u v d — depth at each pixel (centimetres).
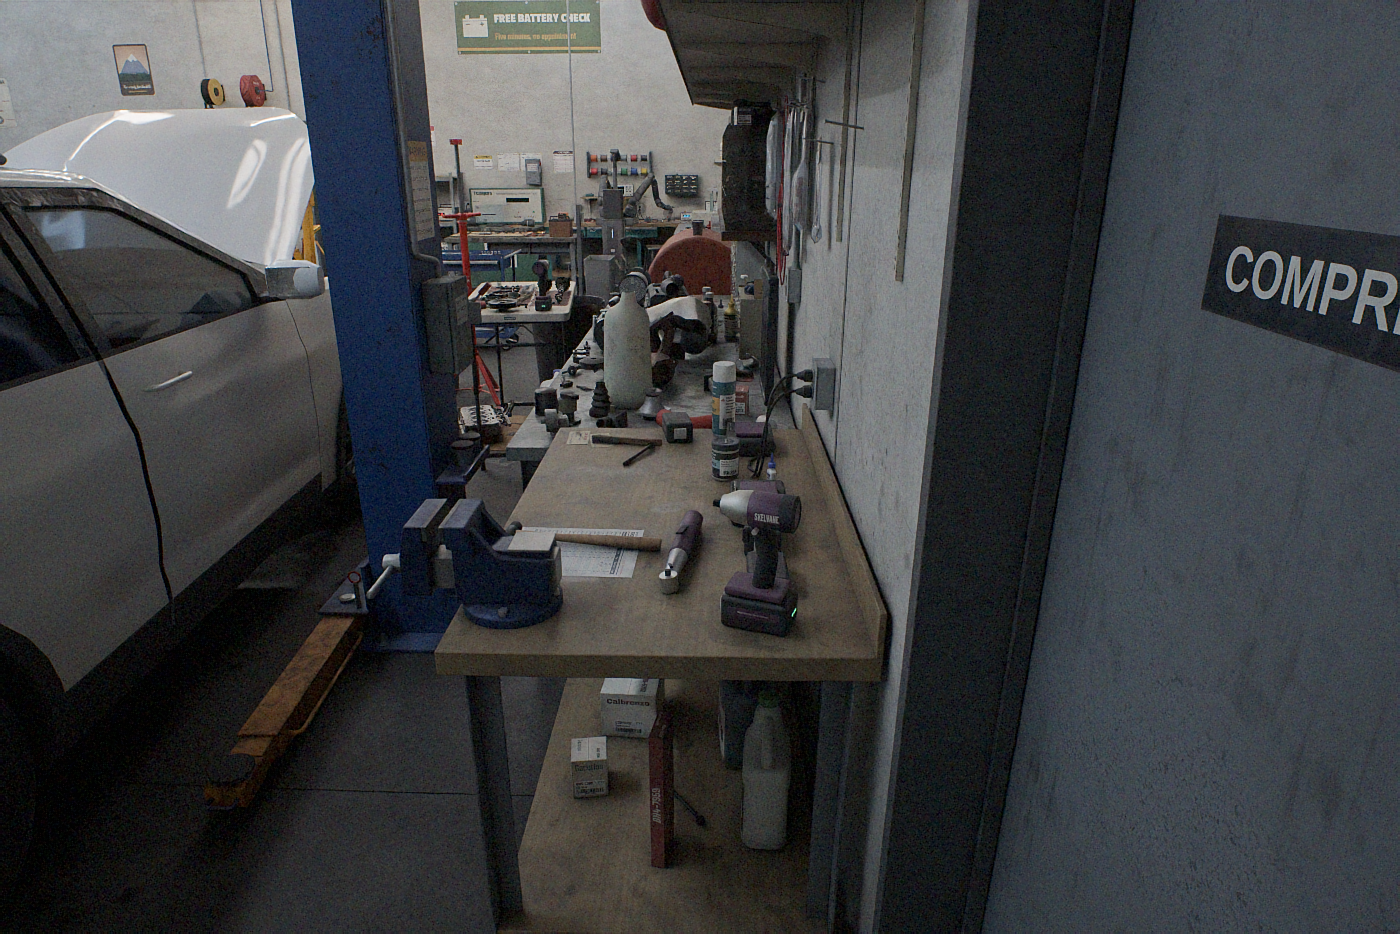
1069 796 101.1
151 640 240.4
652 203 1091.9
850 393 172.2
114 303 336.5
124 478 225.5
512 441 259.1
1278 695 63.7
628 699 207.2
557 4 1011.5
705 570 160.8
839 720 144.0
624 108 1052.0
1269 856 64.2
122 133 394.3
